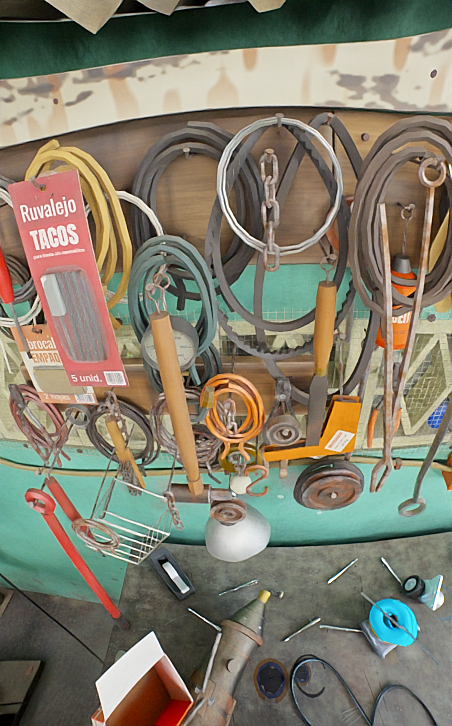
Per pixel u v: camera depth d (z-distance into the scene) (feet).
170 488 1.717
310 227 1.527
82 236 1.128
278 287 1.783
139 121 1.286
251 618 2.325
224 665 2.039
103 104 1.085
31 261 1.184
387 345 1.206
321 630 2.436
